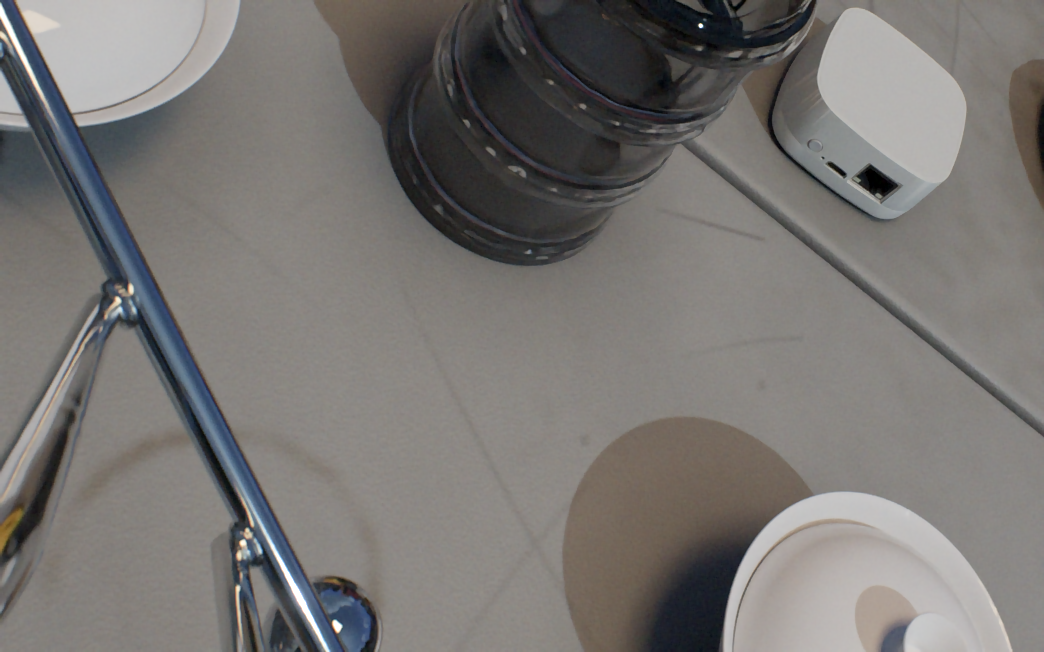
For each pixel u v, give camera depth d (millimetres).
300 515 312
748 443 402
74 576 277
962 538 435
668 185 437
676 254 424
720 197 448
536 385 368
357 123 377
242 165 349
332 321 342
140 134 336
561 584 342
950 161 482
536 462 356
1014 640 425
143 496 293
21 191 311
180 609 286
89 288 309
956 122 497
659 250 420
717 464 391
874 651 318
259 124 358
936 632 322
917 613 332
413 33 406
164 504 295
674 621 356
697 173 448
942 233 509
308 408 326
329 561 310
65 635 270
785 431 413
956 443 455
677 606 359
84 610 275
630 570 356
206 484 303
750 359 420
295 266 344
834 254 469
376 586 314
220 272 330
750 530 386
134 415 301
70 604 274
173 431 304
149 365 309
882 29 499
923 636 322
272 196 350
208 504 301
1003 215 539
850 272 471
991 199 540
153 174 333
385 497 326
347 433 329
